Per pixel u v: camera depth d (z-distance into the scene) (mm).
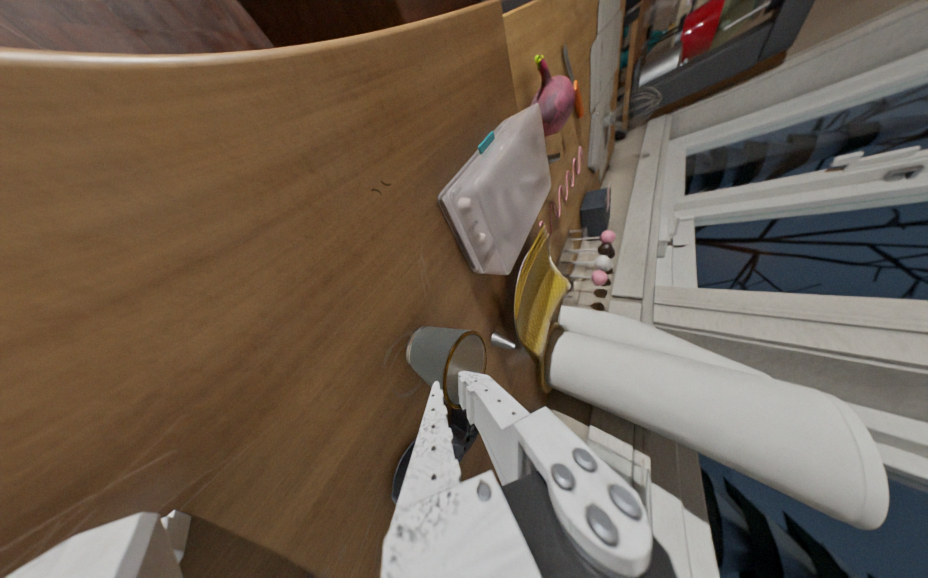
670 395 302
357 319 138
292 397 116
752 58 990
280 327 109
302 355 117
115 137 79
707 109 1115
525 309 310
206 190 90
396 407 167
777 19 931
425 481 70
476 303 240
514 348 258
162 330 86
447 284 201
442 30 175
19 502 77
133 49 536
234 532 107
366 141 134
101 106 78
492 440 96
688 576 373
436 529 54
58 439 78
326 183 119
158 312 85
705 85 1065
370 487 156
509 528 54
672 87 1105
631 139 1210
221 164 93
